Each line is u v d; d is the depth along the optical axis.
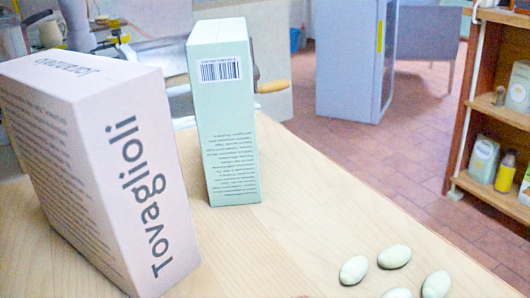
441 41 2.787
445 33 2.753
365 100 2.491
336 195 0.376
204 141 0.332
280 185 0.396
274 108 2.380
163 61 0.517
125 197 0.227
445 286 0.254
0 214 0.370
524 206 1.527
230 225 0.344
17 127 0.277
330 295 0.269
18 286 0.283
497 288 0.259
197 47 0.291
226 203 0.367
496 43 1.528
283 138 0.487
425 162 2.113
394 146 2.292
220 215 0.358
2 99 0.275
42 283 0.286
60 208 0.292
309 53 4.212
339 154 2.244
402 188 1.911
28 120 0.248
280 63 2.265
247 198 0.367
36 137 0.252
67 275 0.294
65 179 0.246
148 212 0.245
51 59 0.270
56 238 0.335
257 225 0.343
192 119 0.572
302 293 0.272
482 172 1.671
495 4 1.355
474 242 1.531
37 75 0.233
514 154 1.518
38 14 0.950
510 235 1.545
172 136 0.245
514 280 1.330
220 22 0.366
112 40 1.129
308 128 2.565
